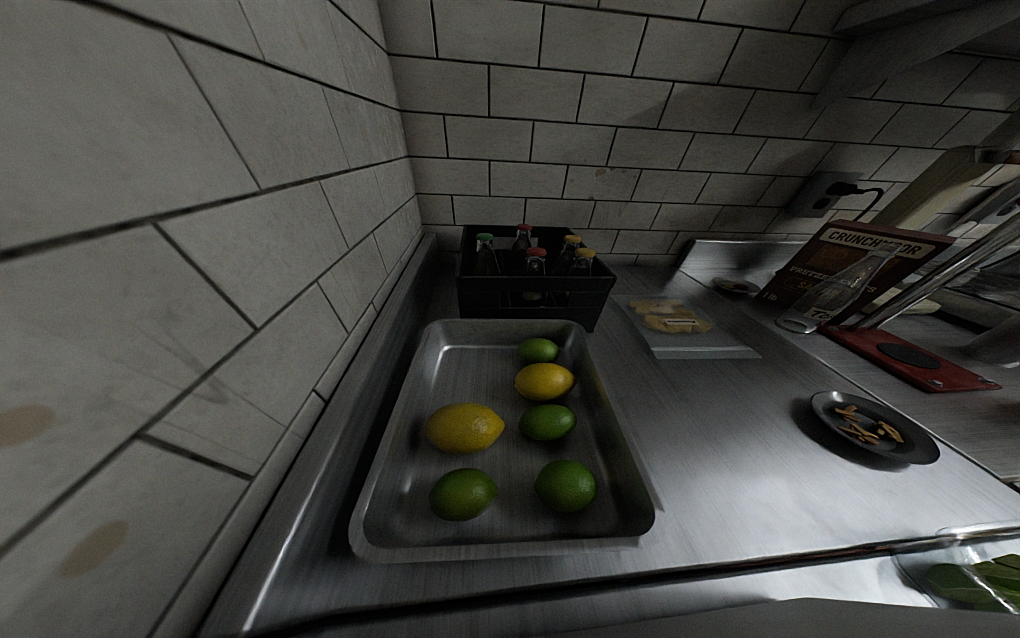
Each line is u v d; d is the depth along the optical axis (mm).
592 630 169
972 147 474
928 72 496
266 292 169
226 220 144
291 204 194
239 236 152
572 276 382
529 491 255
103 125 98
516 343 429
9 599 76
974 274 676
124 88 104
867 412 347
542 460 281
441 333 398
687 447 303
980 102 539
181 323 122
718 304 595
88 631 91
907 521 252
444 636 179
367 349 283
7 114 78
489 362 400
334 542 191
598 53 439
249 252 158
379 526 204
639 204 635
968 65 493
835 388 394
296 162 201
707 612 180
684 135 537
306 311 207
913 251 435
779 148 570
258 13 169
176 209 121
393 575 203
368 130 332
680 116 513
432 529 227
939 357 453
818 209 639
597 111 496
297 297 201
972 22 345
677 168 585
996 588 192
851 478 283
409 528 226
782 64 469
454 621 185
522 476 266
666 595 202
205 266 133
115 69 102
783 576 214
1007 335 439
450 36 411
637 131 525
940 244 414
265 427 166
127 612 101
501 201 602
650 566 215
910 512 258
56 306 86
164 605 112
